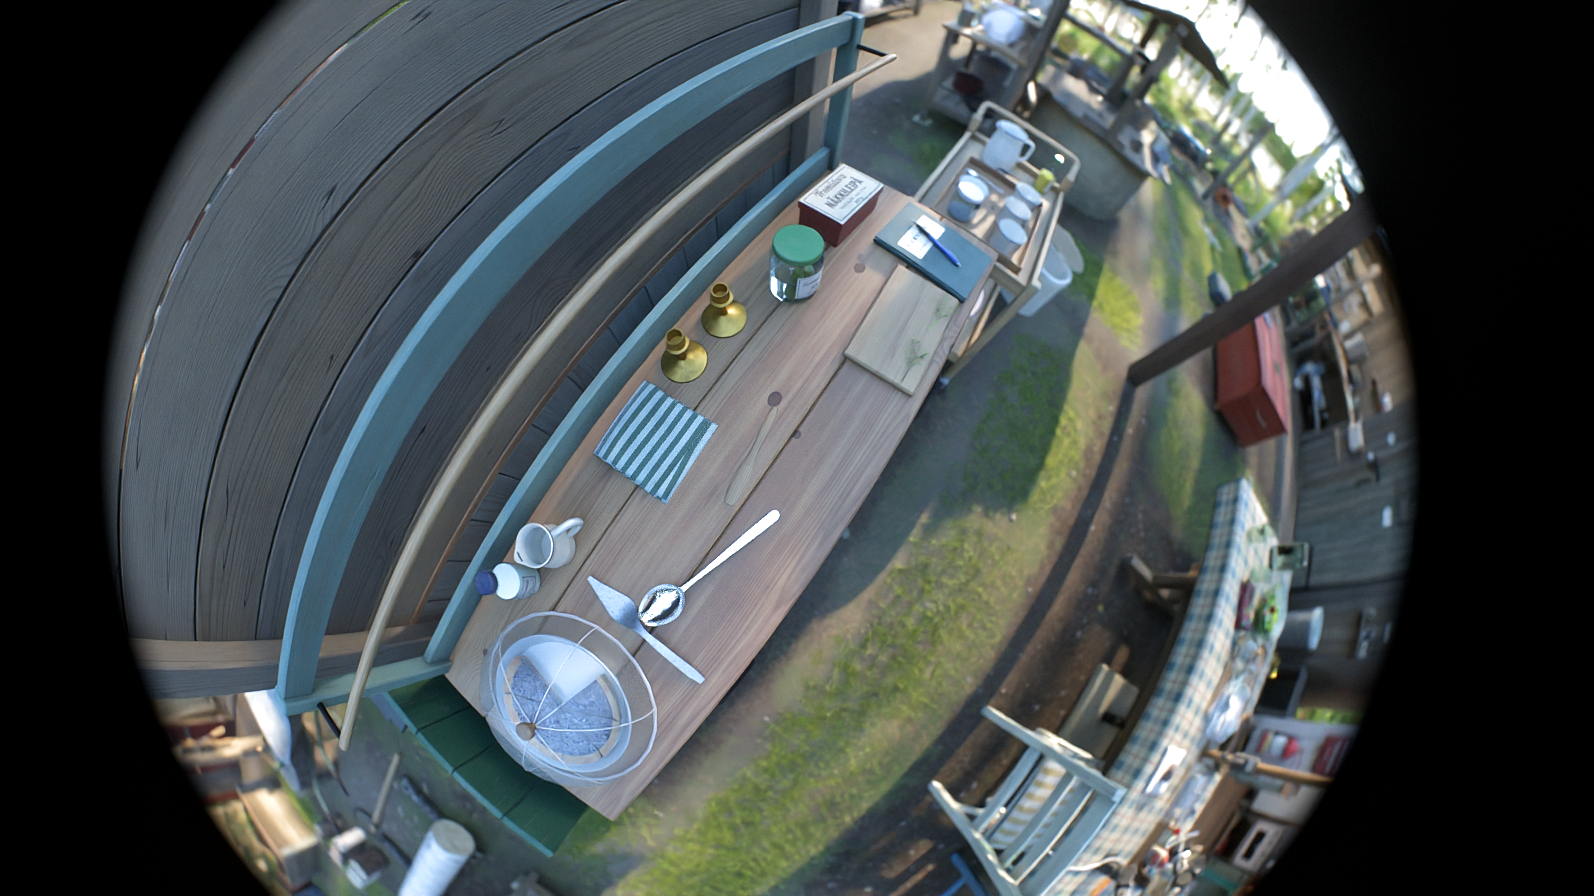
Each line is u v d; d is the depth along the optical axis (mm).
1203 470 1526
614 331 775
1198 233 2024
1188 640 748
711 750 1300
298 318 204
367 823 977
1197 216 2126
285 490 252
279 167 99
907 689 1350
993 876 583
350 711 244
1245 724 488
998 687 1336
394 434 296
